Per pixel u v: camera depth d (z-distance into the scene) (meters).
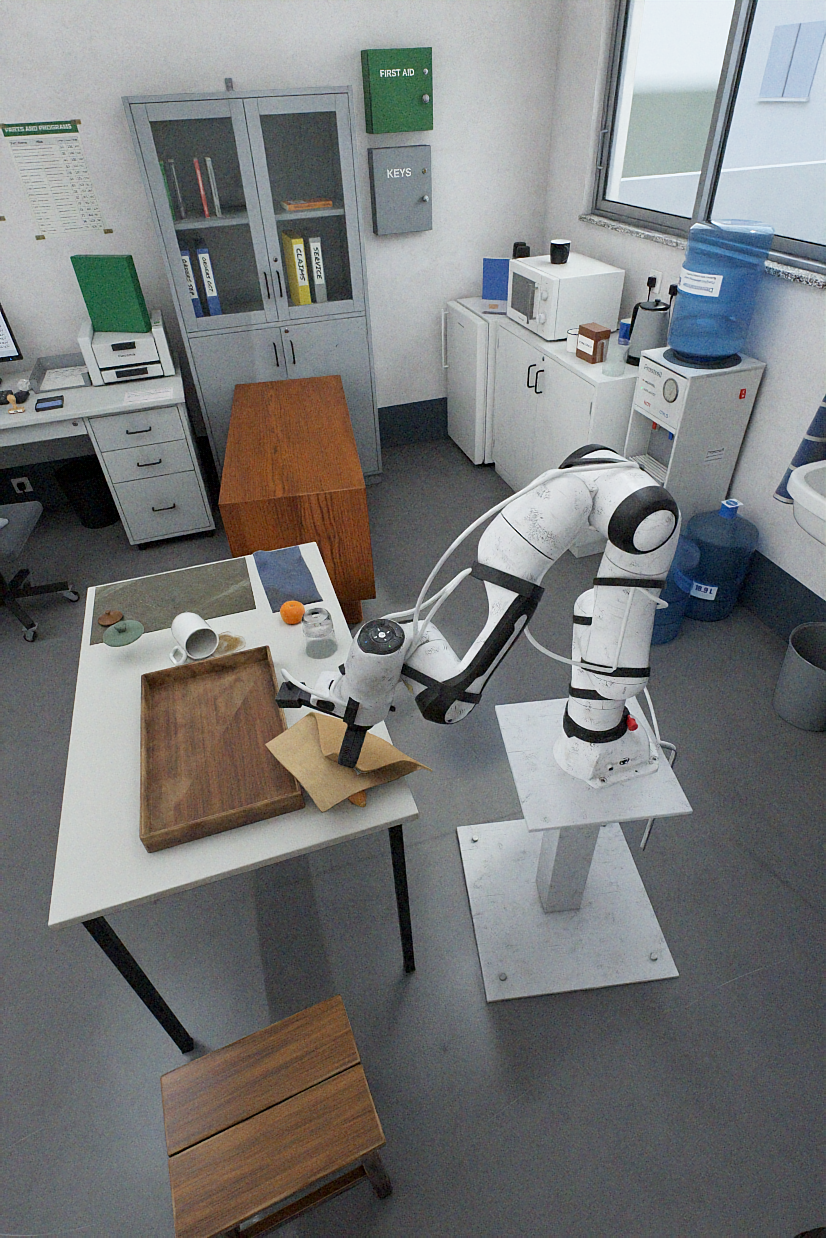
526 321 3.117
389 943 1.754
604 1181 1.360
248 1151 1.065
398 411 4.024
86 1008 1.657
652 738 1.458
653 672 2.507
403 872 1.381
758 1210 1.316
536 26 3.077
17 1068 1.560
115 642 1.514
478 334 3.361
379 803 1.232
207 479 3.743
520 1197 1.346
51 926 1.078
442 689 0.967
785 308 2.263
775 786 2.090
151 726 1.394
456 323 3.604
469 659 0.971
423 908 1.825
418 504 3.578
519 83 3.193
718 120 2.427
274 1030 1.200
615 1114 1.447
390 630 0.976
